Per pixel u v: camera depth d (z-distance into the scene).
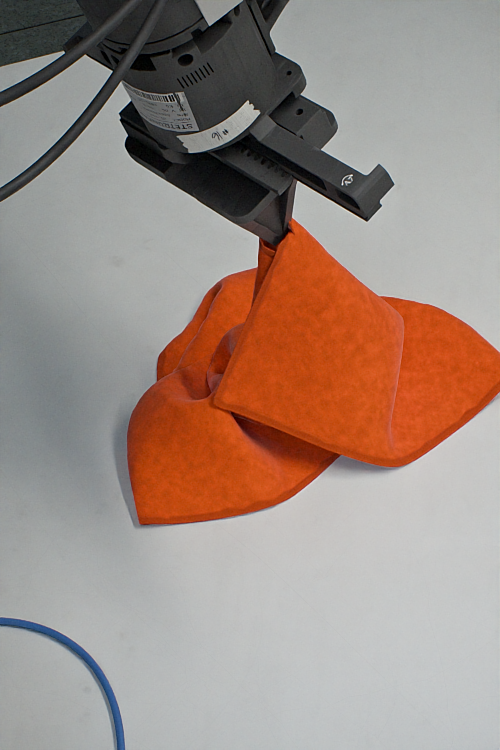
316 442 0.823
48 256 0.958
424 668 0.749
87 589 0.787
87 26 0.764
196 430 0.818
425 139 1.025
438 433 0.848
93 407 0.872
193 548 0.803
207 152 0.725
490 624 0.765
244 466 0.816
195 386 0.854
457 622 0.766
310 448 0.844
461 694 0.739
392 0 1.136
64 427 0.862
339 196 0.684
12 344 0.908
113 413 0.868
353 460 0.839
